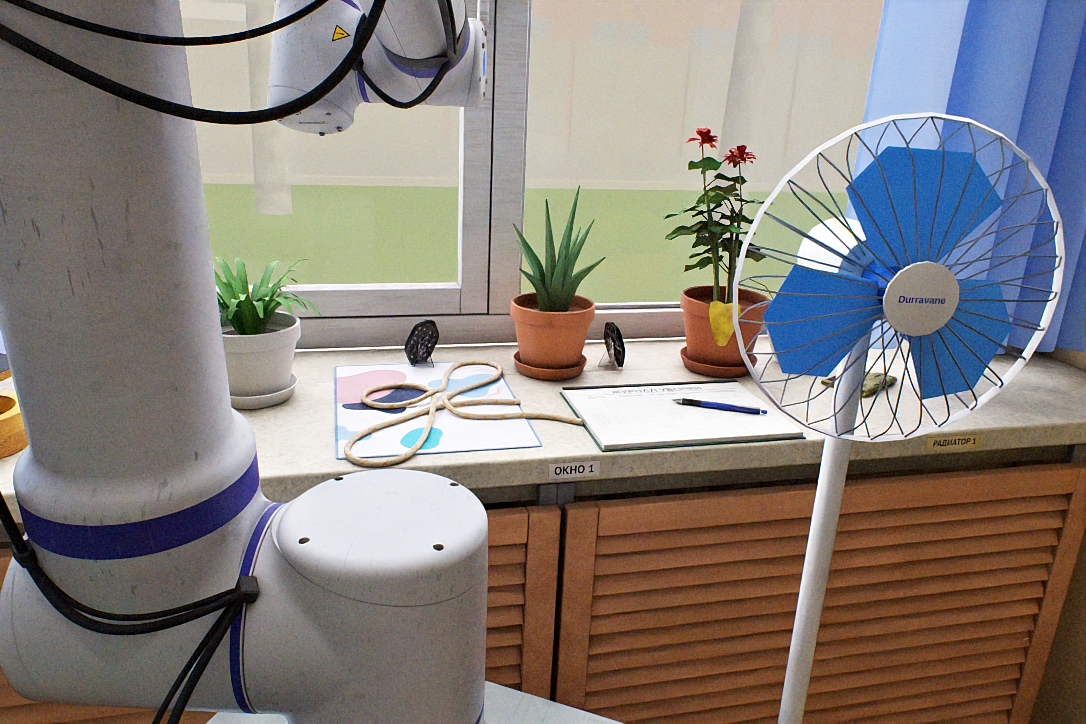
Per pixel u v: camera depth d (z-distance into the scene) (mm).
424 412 1166
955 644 1365
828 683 1319
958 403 1313
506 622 1127
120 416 508
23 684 579
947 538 1273
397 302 1442
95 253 466
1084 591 1529
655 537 1147
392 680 569
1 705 988
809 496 1178
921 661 1362
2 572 934
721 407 1214
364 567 545
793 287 756
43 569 551
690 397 1261
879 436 829
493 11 1328
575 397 1239
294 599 567
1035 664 1414
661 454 1096
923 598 1314
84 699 590
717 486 1439
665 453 1097
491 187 1421
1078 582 1541
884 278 728
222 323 1127
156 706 596
